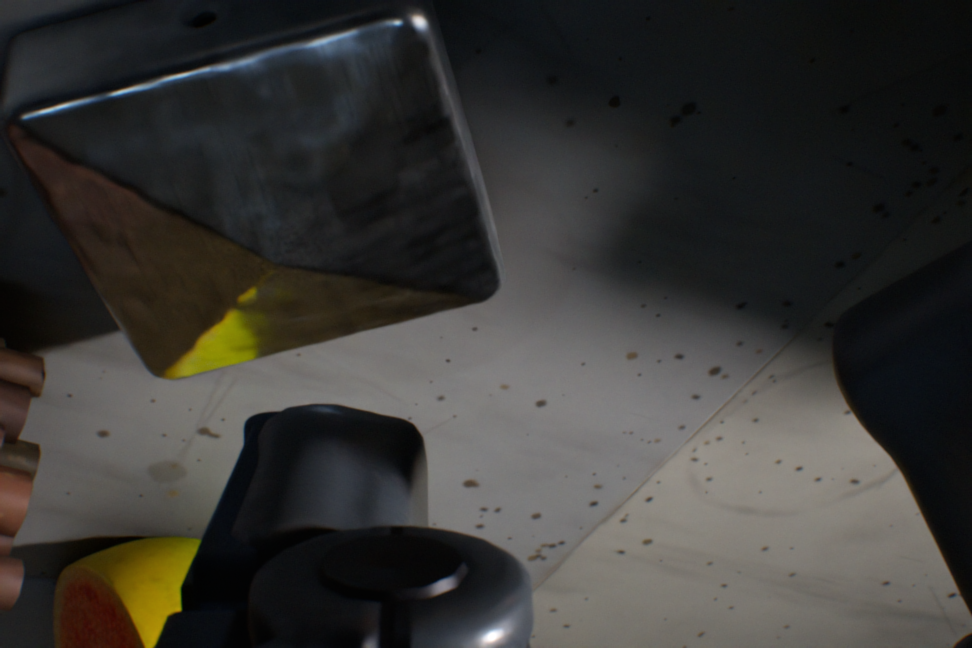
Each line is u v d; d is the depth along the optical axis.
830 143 0.297
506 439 0.354
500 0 0.258
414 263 0.268
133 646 0.324
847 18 0.273
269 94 0.237
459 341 0.325
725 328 0.335
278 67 0.235
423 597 0.073
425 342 0.323
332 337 0.285
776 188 0.304
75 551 0.362
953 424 0.099
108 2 0.246
